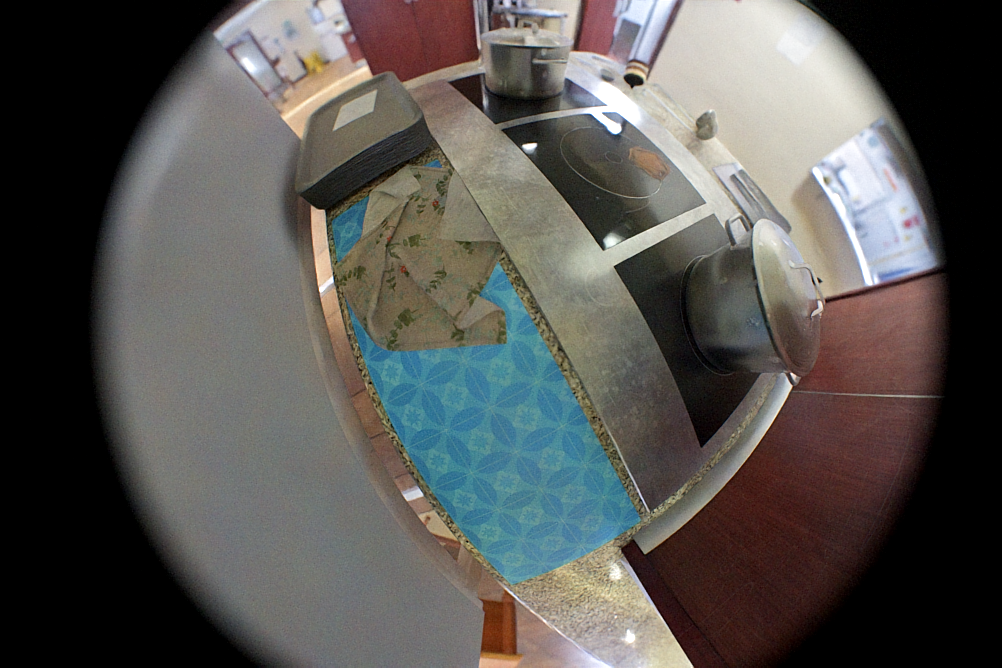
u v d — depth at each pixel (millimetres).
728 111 764
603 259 322
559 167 352
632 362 296
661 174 367
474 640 132
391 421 277
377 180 353
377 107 323
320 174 282
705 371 294
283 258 257
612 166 360
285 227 275
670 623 84
